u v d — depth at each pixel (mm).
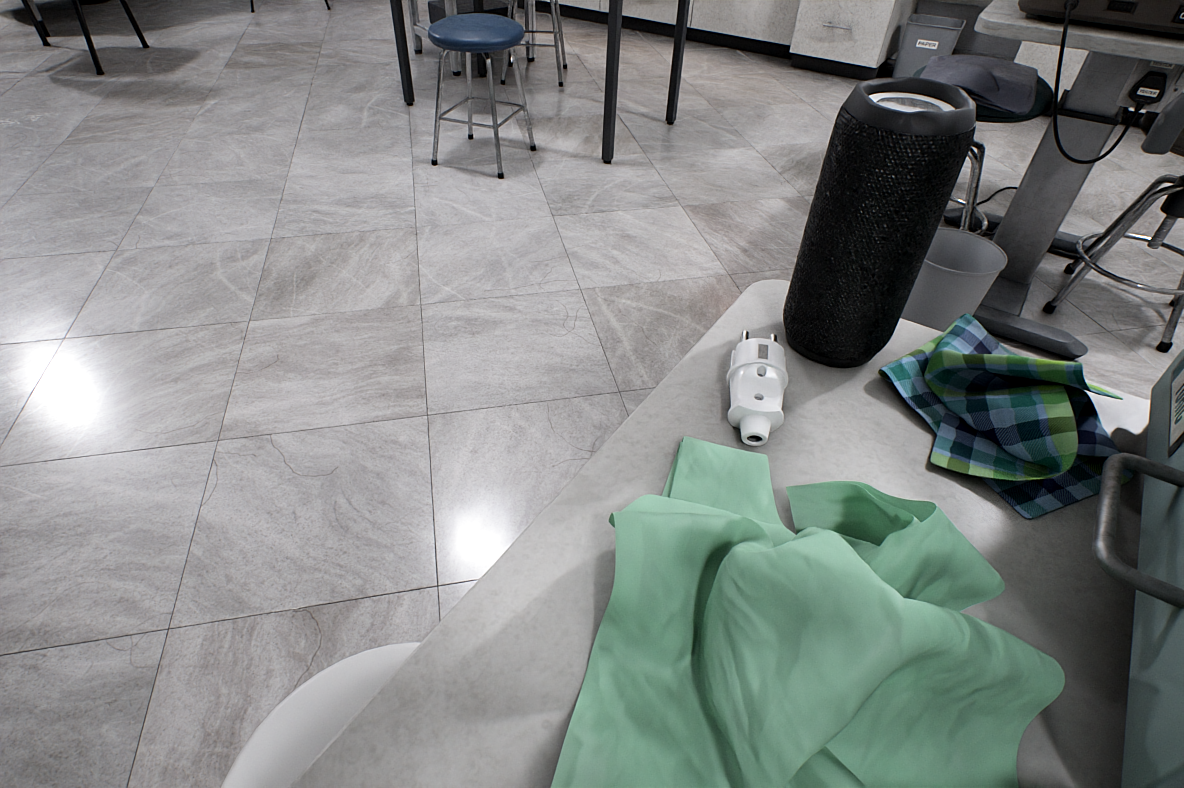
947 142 372
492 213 2284
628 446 423
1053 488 401
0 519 1306
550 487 1389
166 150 2632
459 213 2280
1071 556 366
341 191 2389
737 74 3449
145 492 1362
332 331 1775
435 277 1979
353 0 4516
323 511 1333
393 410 1553
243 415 1533
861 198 400
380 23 4090
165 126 2815
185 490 1367
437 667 315
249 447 1459
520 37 2298
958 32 3104
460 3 3437
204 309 1840
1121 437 435
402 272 1997
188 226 2183
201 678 1080
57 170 2481
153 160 2560
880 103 399
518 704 302
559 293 1926
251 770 566
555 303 1888
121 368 1649
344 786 276
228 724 1027
